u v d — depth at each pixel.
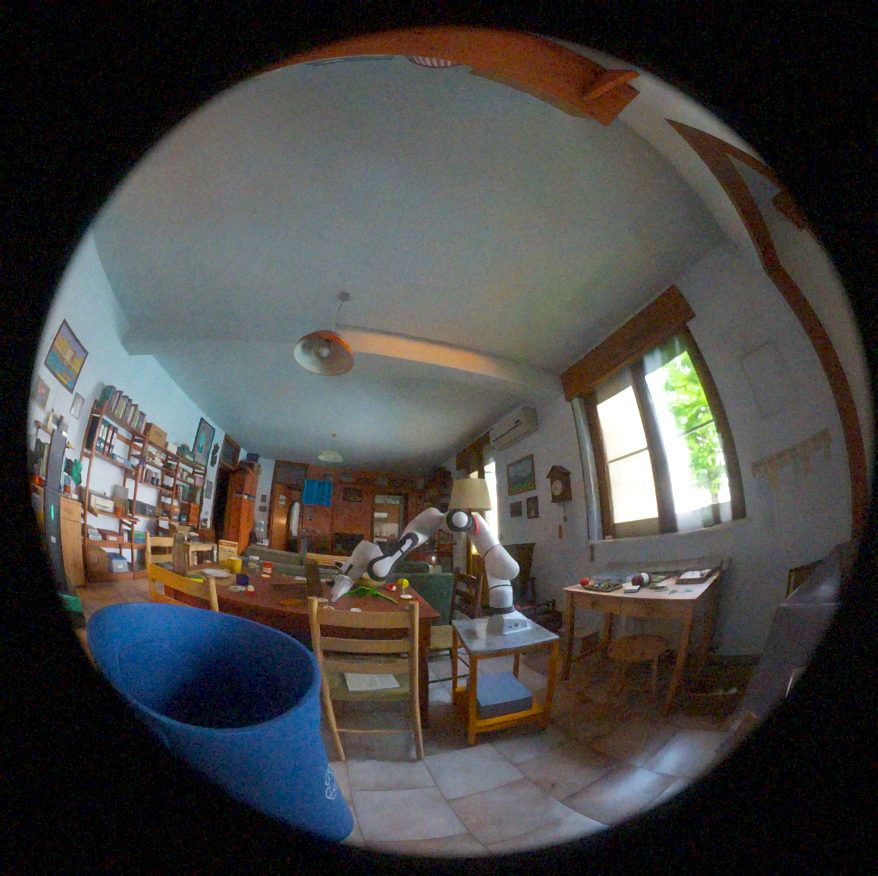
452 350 2.273
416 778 0.369
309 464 6.437
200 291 1.244
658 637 0.784
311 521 5.994
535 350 2.344
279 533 5.998
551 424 2.744
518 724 0.682
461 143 0.682
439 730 0.748
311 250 1.255
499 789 0.287
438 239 1.299
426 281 1.626
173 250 0.754
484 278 1.597
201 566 0.949
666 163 0.444
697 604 0.663
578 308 1.783
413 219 1.152
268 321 1.754
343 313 1.863
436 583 1.812
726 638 0.595
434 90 0.346
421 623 0.972
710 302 1.008
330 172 0.762
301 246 1.205
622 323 1.840
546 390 2.530
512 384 2.447
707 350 1.107
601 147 0.543
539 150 0.673
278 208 0.884
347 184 0.864
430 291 1.716
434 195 1.002
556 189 0.895
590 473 2.137
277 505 6.036
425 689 0.852
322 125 0.447
